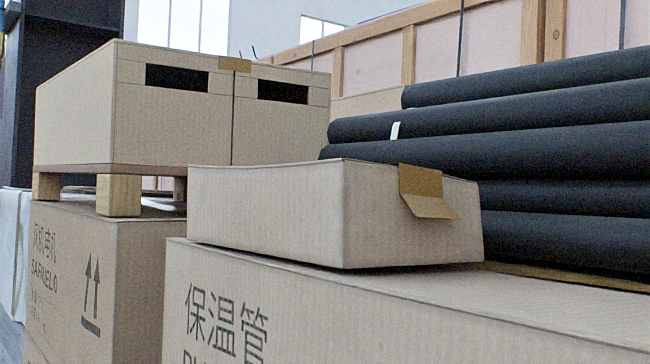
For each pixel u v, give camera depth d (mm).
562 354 254
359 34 2657
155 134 751
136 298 687
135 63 736
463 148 571
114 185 723
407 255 434
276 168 463
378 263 417
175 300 604
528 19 1932
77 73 872
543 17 1924
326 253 411
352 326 371
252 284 476
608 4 1733
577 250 474
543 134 507
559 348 255
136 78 737
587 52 1779
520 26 1981
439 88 707
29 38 2396
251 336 478
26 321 1154
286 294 434
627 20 1685
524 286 410
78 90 864
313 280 407
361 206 409
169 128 761
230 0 17349
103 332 709
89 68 814
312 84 882
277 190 459
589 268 541
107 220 702
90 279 762
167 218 792
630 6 1679
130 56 732
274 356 441
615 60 544
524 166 520
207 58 789
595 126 477
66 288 868
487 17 2097
